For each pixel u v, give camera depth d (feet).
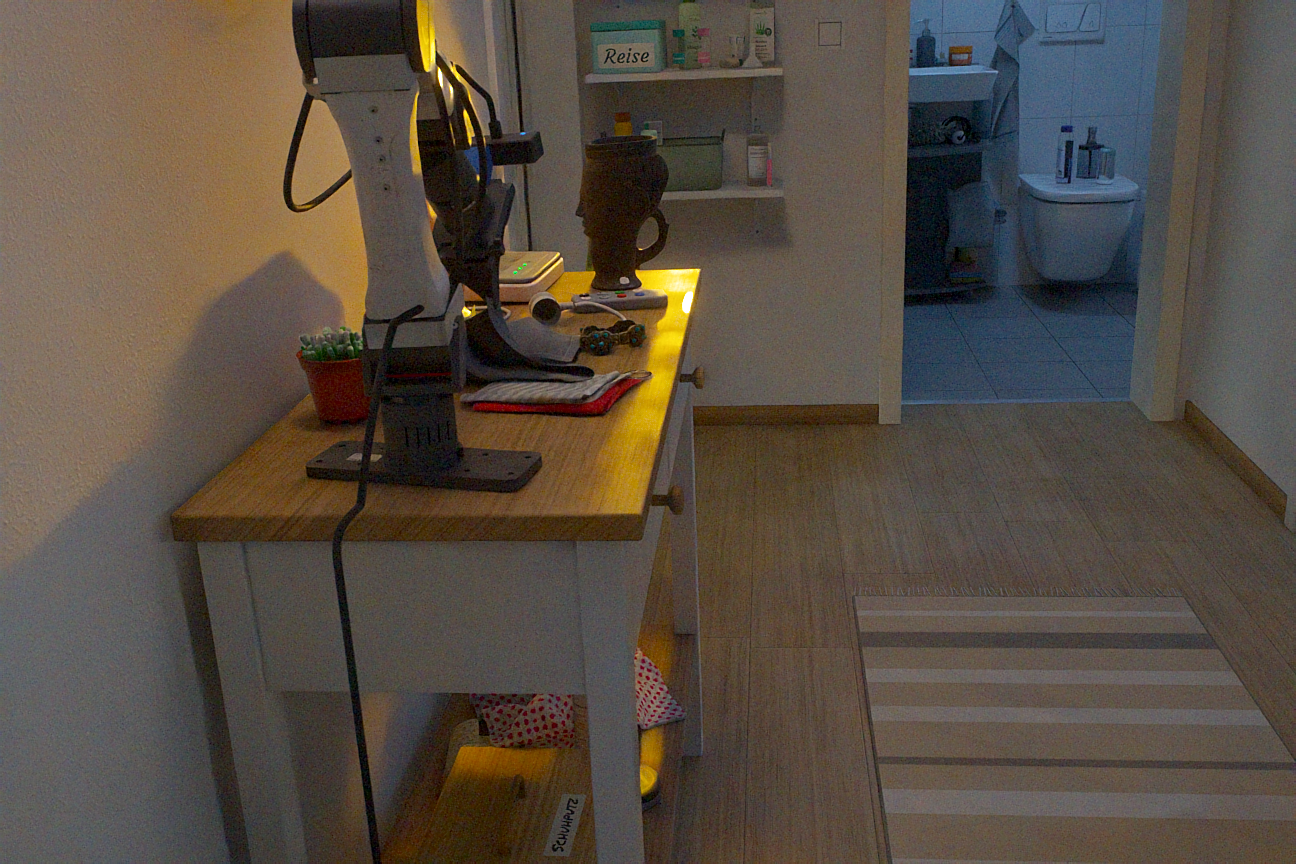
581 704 5.287
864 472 10.791
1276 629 7.925
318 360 4.031
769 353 11.884
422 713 5.993
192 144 3.666
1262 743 6.739
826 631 8.154
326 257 4.761
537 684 3.561
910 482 10.529
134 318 3.322
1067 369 13.370
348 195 5.016
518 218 11.058
